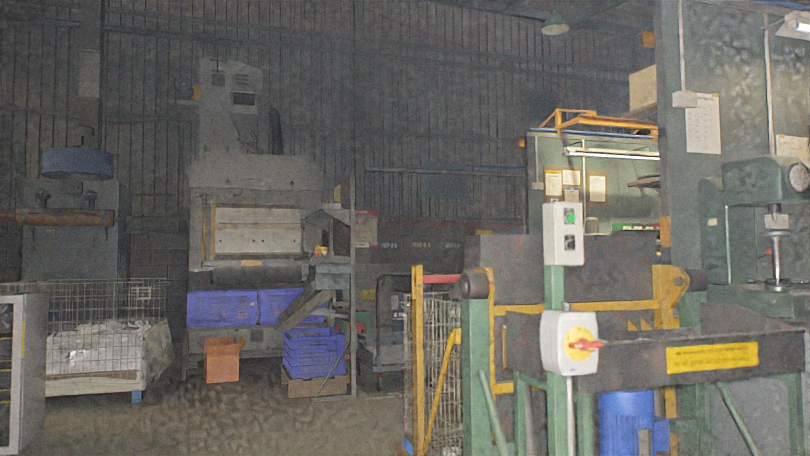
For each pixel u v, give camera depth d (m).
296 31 8.147
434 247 8.623
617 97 10.007
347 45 8.482
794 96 2.992
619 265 2.445
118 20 7.502
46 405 4.108
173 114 7.648
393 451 3.032
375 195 8.481
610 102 9.956
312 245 5.874
